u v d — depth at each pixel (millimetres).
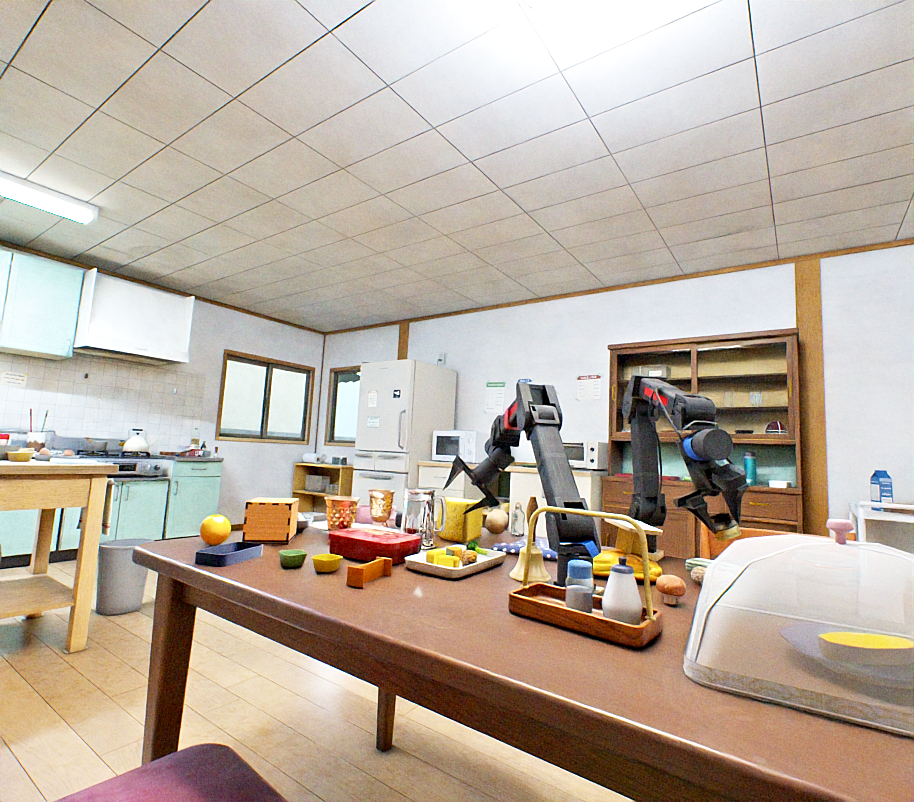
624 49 1800
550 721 485
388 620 680
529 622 699
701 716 461
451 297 4776
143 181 2886
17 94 2192
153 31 1818
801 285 3458
